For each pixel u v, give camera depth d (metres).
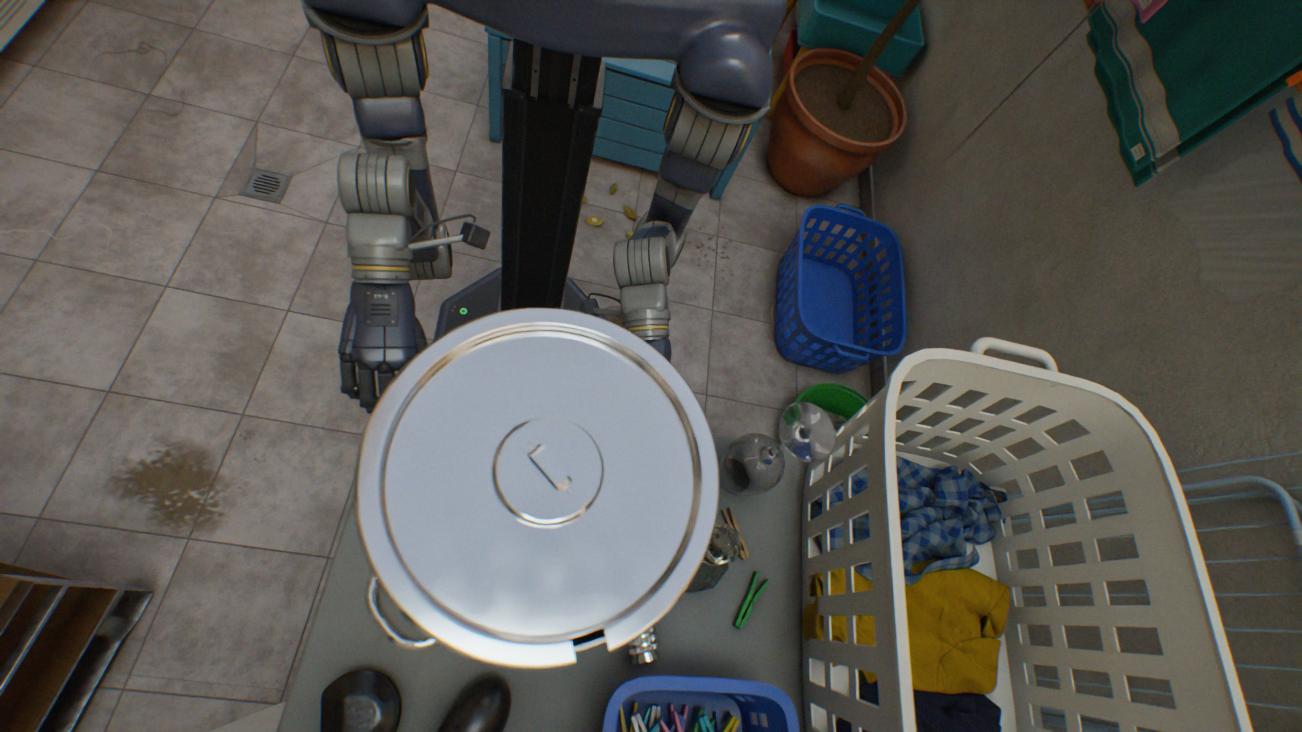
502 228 1.226
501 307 1.541
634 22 0.646
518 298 1.492
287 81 2.043
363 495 0.388
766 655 0.753
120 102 1.862
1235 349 1.019
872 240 2.311
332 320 1.745
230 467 1.527
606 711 0.584
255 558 1.460
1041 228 1.498
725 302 2.112
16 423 1.453
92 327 1.581
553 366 0.469
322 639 0.648
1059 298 1.401
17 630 1.176
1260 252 1.011
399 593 0.371
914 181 2.121
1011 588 0.843
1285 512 0.871
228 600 1.412
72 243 1.656
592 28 0.642
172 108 1.897
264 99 1.992
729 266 2.181
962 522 0.824
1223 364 1.032
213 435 1.547
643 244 0.730
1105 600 0.723
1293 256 0.963
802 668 0.757
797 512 0.842
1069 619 0.757
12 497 1.392
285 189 1.875
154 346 1.599
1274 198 1.006
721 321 2.075
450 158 2.077
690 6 0.648
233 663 1.367
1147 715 0.654
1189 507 1.040
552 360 0.471
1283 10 0.948
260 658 1.382
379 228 0.602
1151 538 0.692
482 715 0.615
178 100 1.913
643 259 0.723
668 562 0.429
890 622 0.545
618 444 0.456
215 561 1.437
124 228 1.707
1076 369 1.318
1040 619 0.793
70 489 1.426
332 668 0.639
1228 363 1.025
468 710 0.616
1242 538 0.956
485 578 0.396
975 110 1.857
